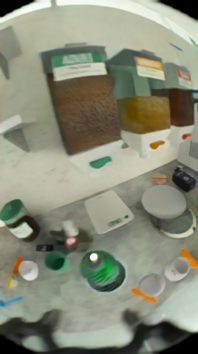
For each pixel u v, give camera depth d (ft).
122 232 1.398
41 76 1.003
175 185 1.862
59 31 0.617
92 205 1.844
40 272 1.024
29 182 1.632
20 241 1.450
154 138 1.267
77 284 0.897
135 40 0.943
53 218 1.814
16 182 1.547
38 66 0.903
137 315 0.166
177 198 1.499
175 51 1.107
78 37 0.780
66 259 1.068
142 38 0.913
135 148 1.525
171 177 2.072
